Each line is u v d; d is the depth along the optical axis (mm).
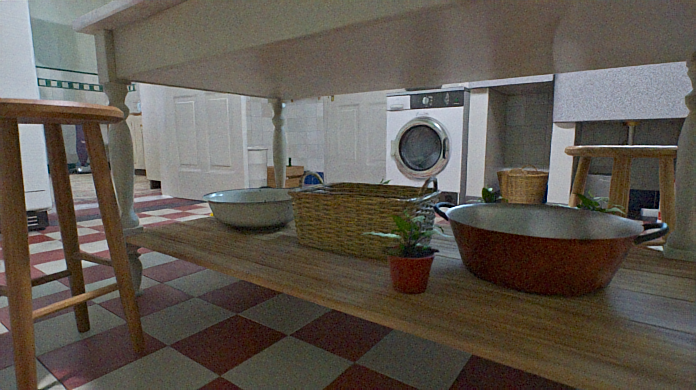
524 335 533
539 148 2833
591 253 611
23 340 651
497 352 496
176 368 791
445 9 520
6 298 1152
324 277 765
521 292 685
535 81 2242
